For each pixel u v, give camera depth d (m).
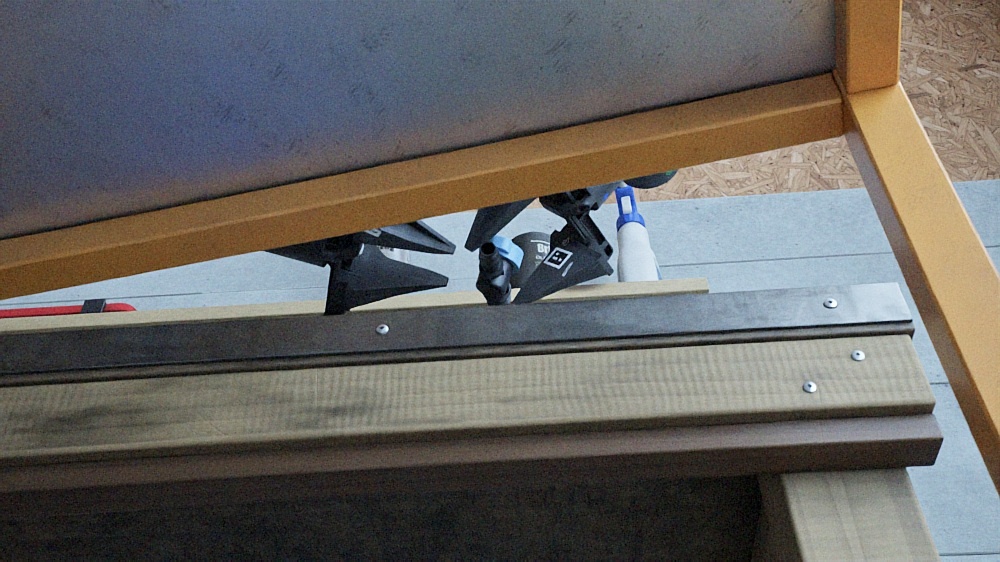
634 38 0.610
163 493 0.688
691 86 0.634
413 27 0.601
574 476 0.690
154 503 0.695
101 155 0.656
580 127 0.645
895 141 0.573
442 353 0.725
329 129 0.647
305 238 0.668
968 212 1.680
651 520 0.866
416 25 0.600
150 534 0.857
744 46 0.617
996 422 0.444
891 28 0.579
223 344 0.737
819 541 0.659
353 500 0.835
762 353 0.714
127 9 0.589
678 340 0.722
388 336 0.734
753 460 0.683
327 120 0.643
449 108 0.639
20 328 1.323
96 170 0.664
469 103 0.637
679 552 0.900
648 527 0.873
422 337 0.732
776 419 0.687
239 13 0.593
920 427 0.678
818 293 0.742
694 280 1.322
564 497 0.841
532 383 0.706
